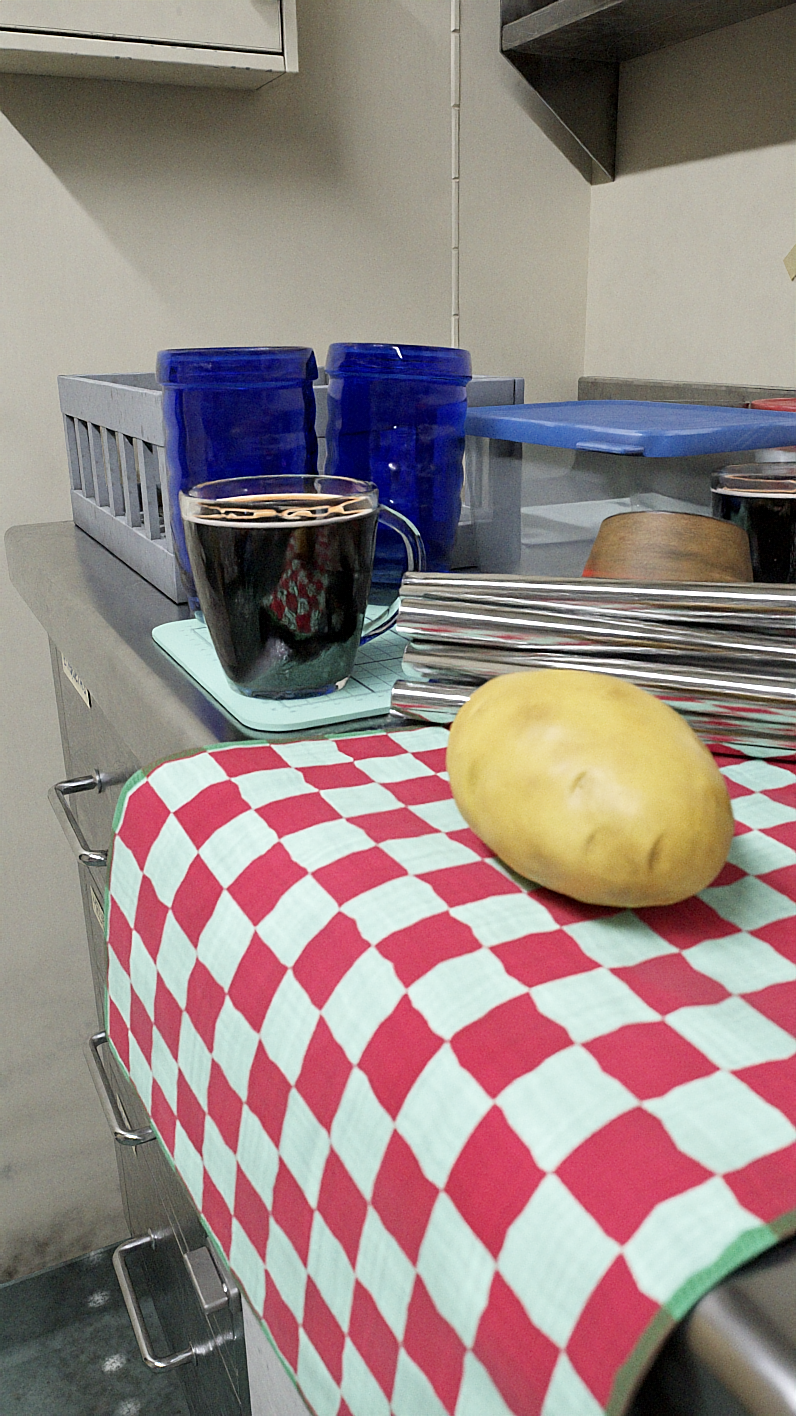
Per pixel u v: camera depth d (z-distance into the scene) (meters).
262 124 0.913
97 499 0.800
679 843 0.260
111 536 0.771
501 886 0.306
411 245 1.002
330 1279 0.280
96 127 0.858
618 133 1.018
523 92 1.006
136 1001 0.385
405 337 1.027
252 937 0.321
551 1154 0.214
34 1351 1.173
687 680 0.380
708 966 0.268
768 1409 0.165
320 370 0.951
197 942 0.341
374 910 0.297
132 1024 0.394
